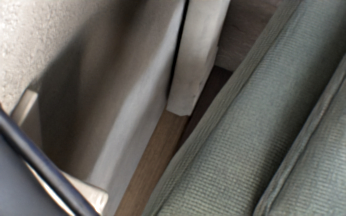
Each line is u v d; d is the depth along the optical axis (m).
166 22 1.677
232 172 0.703
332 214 0.652
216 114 0.758
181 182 0.701
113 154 1.702
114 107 1.471
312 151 0.684
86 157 1.394
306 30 0.775
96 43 1.106
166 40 1.790
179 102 2.198
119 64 1.344
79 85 1.109
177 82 2.113
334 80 0.729
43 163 0.088
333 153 0.677
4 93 0.787
